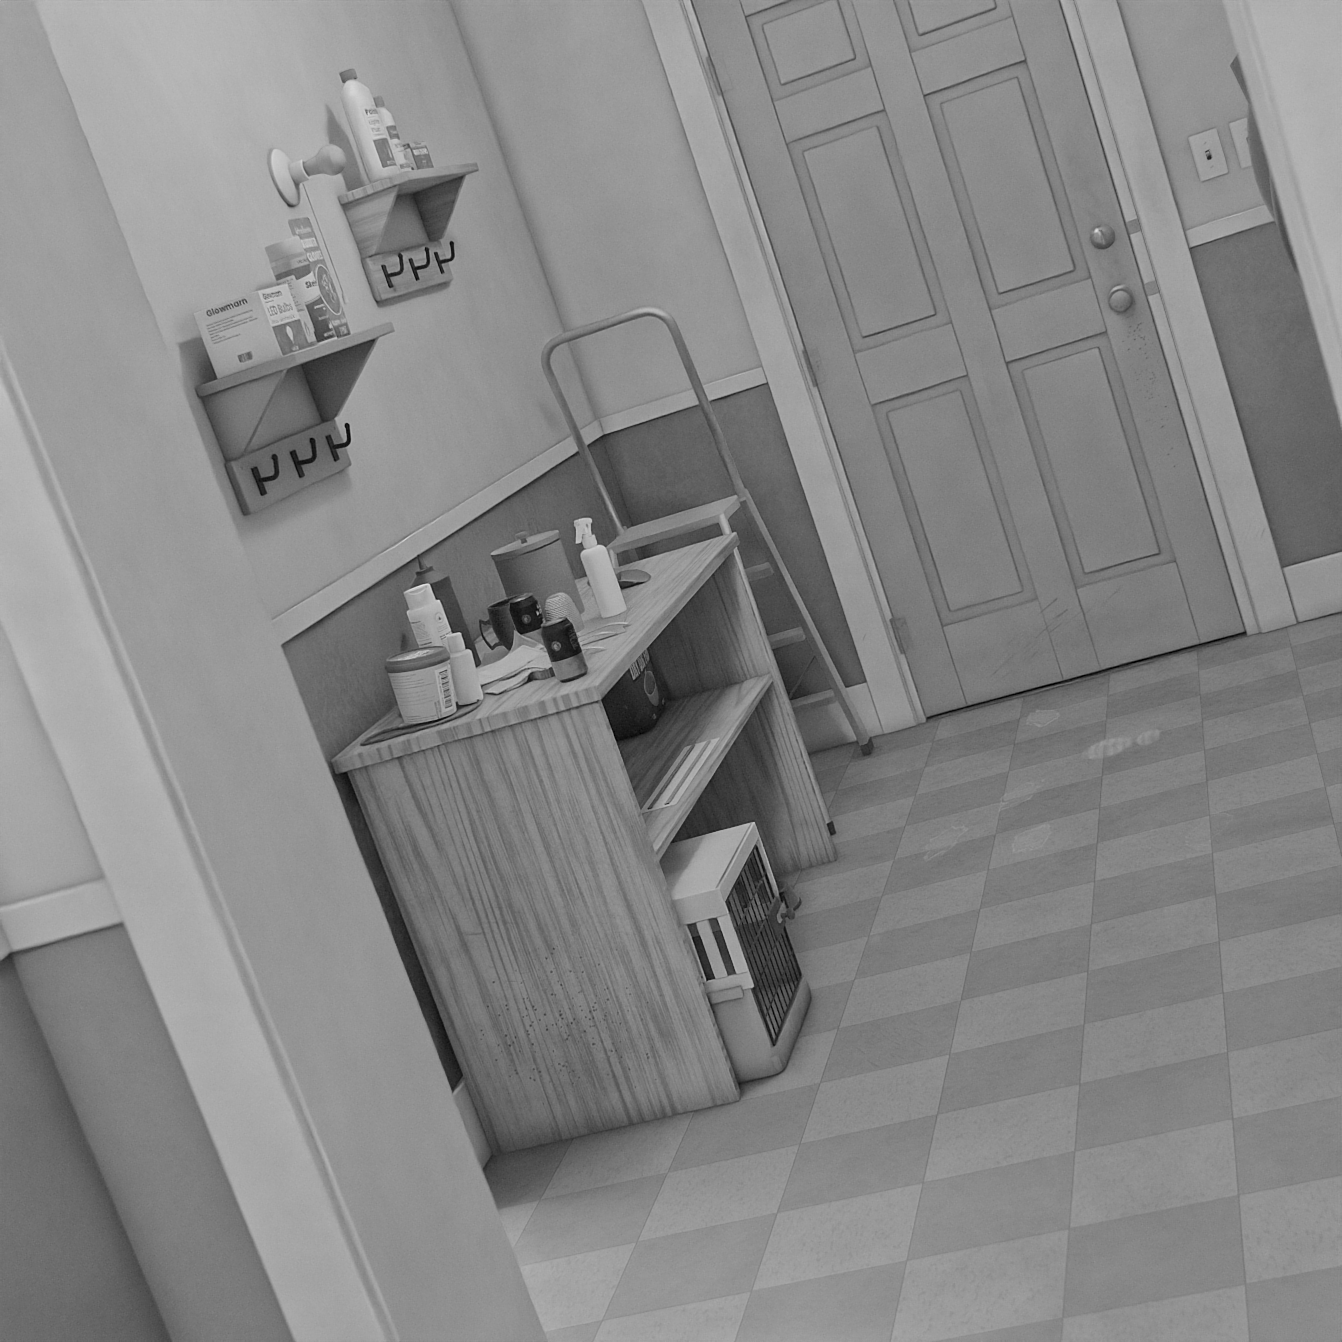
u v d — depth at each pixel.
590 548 4.261
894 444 5.764
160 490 2.117
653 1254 3.345
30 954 2.077
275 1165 2.062
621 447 5.909
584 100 5.685
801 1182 3.417
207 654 2.117
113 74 3.727
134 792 1.989
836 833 5.192
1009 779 5.150
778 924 4.075
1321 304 1.714
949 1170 3.288
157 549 2.080
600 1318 3.199
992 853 4.664
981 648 5.847
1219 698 5.223
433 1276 2.209
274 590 3.771
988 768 5.298
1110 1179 3.094
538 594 4.393
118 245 2.173
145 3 3.926
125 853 2.007
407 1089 2.269
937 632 5.861
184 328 3.719
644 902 3.754
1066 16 5.385
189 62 4.036
